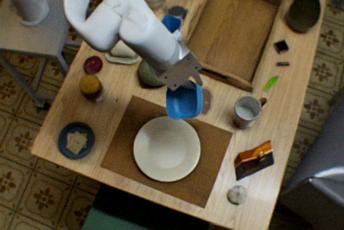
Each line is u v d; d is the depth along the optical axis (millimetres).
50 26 1401
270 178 1164
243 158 1126
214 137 1206
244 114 1224
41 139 1217
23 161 1960
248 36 1311
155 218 1419
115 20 723
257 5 1352
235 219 1127
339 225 1296
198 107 975
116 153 1196
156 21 693
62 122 1234
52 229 1848
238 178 1143
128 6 710
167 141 1199
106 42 735
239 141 1204
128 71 1286
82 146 1190
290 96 1248
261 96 1250
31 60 2147
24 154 1972
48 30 1395
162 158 1182
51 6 1429
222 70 1214
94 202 1441
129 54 1265
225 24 1328
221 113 1234
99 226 1412
